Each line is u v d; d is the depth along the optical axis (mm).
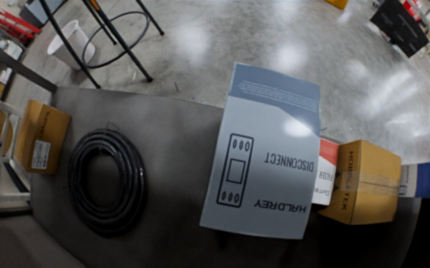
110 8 857
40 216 389
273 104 176
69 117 447
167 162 411
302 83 180
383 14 512
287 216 154
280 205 157
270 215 155
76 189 367
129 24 777
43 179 417
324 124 613
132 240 376
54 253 297
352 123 607
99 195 401
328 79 652
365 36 731
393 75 659
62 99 474
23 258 148
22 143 290
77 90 474
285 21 731
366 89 638
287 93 178
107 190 403
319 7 778
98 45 763
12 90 860
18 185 551
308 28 721
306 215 153
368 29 757
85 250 367
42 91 747
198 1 786
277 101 177
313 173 161
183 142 418
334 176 308
